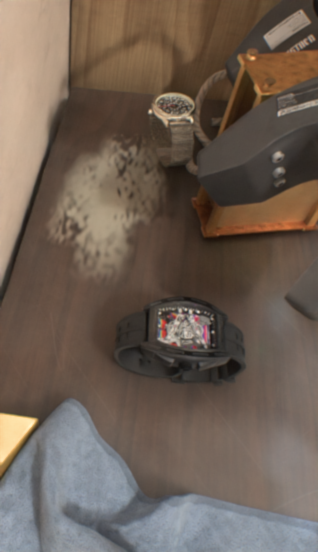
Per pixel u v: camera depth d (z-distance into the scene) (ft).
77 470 0.858
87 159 1.469
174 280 1.182
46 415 0.992
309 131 0.730
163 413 0.984
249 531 0.837
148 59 1.696
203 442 0.945
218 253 1.226
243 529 0.839
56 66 1.565
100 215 1.319
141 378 1.032
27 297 1.172
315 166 0.863
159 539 0.808
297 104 0.723
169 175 1.409
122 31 1.636
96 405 1.000
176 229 1.282
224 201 0.959
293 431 0.950
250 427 0.958
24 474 0.865
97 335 1.100
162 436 0.956
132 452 0.940
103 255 1.234
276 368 1.031
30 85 1.254
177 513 0.813
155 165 1.438
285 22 1.191
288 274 1.177
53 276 1.207
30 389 1.028
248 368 1.034
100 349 1.078
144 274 1.197
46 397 1.016
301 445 0.933
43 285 1.192
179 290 1.164
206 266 1.203
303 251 1.217
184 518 0.845
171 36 1.612
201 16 1.539
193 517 0.856
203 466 0.918
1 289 1.305
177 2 1.521
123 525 0.814
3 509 0.835
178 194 1.360
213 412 0.980
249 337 1.079
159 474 0.913
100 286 1.182
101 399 1.008
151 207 1.334
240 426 0.960
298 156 0.815
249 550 0.814
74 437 0.879
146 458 0.932
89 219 1.312
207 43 1.604
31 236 1.291
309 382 1.009
